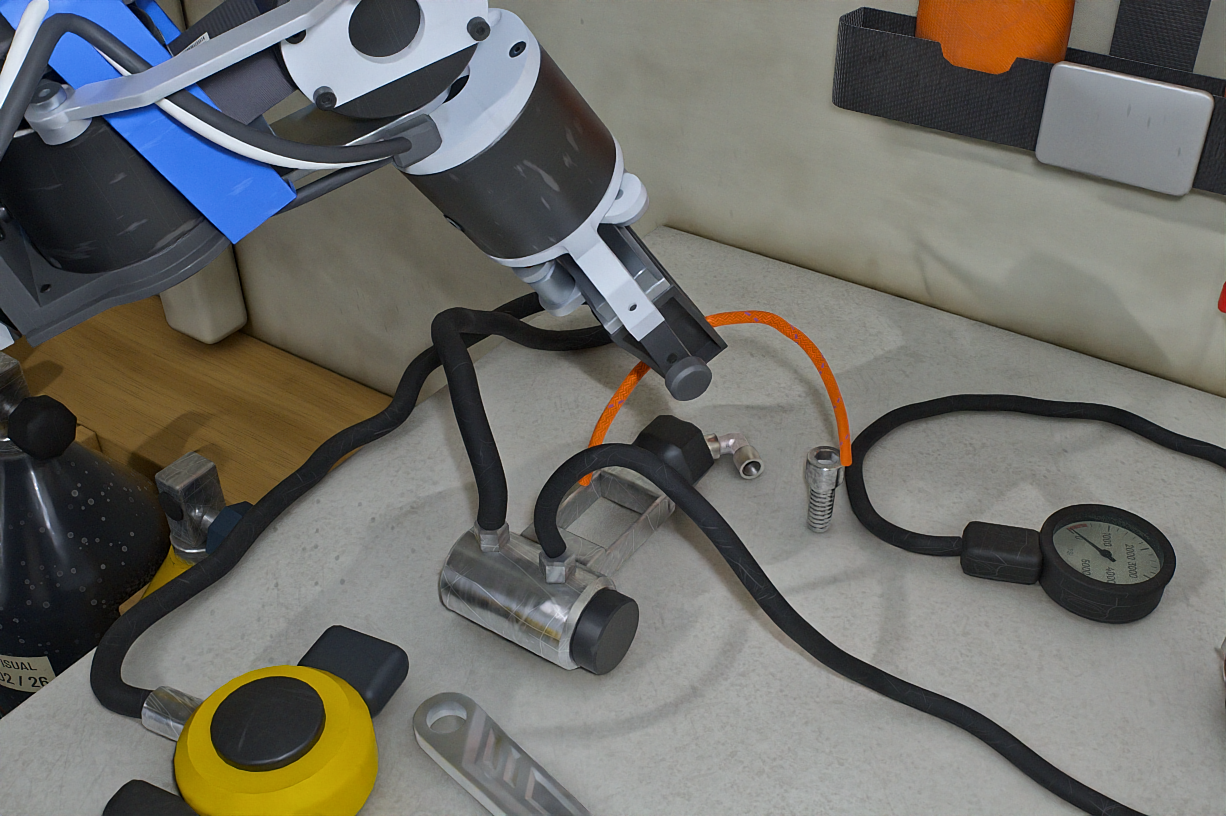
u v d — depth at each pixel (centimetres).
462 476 61.8
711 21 73.5
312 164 30.6
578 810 44.7
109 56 26.4
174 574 79.1
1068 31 57.5
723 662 51.6
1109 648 51.8
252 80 31.3
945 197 70.6
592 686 50.6
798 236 77.9
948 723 48.7
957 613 53.6
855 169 73.1
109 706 47.7
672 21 75.1
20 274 30.5
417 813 45.7
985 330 72.2
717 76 75.3
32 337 30.9
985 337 71.5
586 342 70.3
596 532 58.3
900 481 61.0
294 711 44.5
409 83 32.2
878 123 70.7
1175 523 58.2
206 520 77.3
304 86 30.6
